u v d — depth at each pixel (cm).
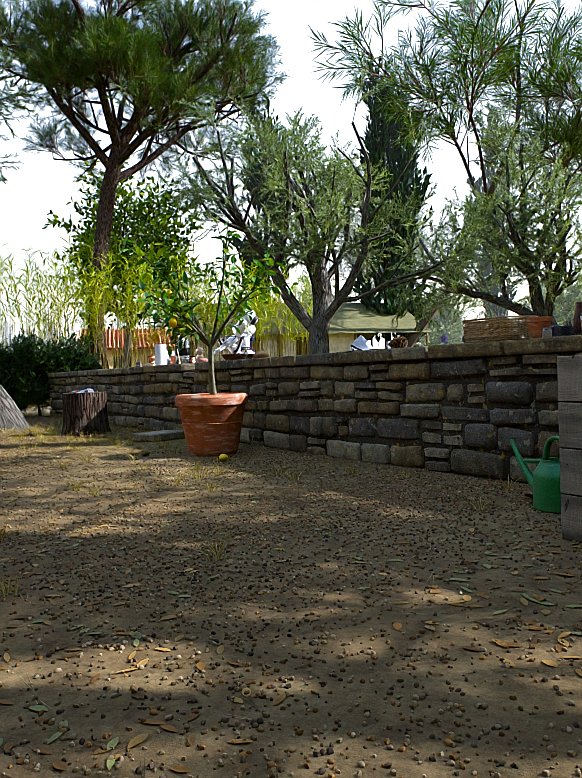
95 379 980.8
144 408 829.5
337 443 498.9
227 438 530.9
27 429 890.4
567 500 243.9
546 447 299.5
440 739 116.1
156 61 1834.2
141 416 833.5
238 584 204.6
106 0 1950.6
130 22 2022.1
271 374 573.9
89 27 1827.8
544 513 288.8
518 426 366.5
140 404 842.4
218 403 520.4
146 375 815.2
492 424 380.6
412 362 433.4
